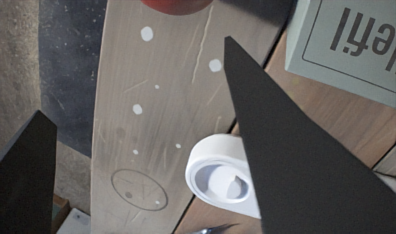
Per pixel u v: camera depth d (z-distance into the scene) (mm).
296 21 134
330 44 118
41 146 89
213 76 237
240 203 266
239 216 337
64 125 1822
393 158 227
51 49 1470
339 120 223
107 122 307
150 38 231
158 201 368
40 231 82
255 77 51
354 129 223
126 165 342
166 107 270
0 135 2246
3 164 74
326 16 112
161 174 332
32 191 82
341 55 119
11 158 77
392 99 122
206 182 272
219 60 226
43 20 1369
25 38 1483
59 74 1561
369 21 106
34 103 1799
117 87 274
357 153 236
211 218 355
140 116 287
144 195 369
